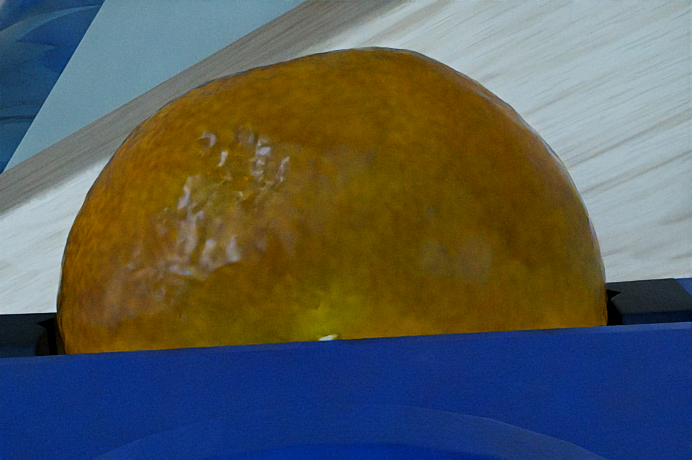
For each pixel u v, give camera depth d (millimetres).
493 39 284
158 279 153
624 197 306
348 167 151
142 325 154
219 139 156
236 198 152
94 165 342
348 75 158
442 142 154
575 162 302
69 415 113
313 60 163
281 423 71
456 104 159
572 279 158
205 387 117
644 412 108
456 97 160
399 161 152
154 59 400
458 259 151
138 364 124
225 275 151
